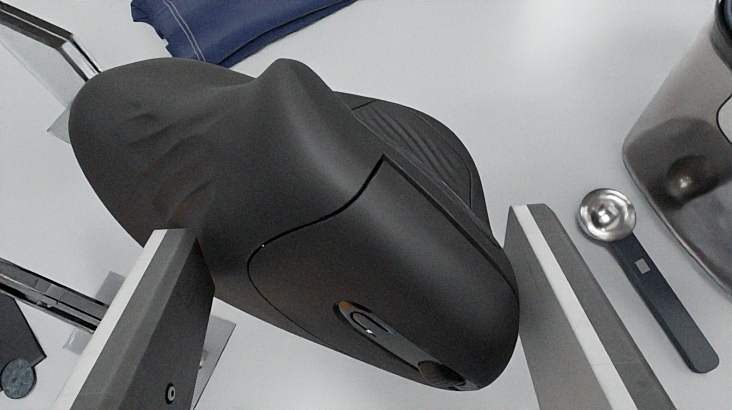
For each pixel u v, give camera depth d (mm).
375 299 89
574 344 77
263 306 116
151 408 84
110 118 123
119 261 416
